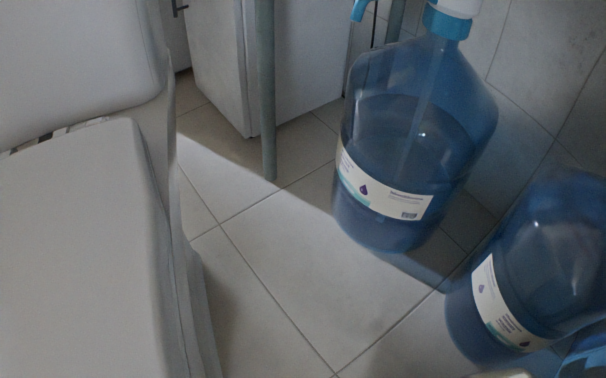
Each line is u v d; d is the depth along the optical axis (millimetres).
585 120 457
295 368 579
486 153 729
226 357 586
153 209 247
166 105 392
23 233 220
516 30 502
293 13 688
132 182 257
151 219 240
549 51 461
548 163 585
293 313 645
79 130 295
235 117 867
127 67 341
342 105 1021
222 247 726
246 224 763
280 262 710
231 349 596
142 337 185
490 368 560
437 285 683
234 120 884
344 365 584
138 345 182
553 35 434
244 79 743
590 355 457
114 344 180
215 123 959
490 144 707
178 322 232
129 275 210
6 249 208
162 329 193
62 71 306
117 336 183
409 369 575
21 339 165
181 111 991
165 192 314
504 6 493
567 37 410
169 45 961
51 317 182
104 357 173
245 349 597
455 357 584
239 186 826
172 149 383
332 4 732
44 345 167
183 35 968
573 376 454
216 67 811
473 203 815
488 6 525
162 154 343
